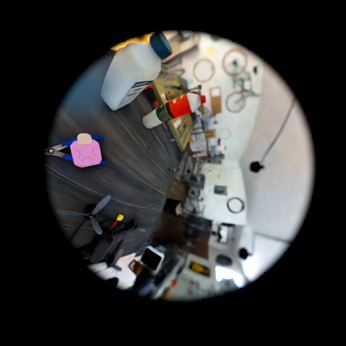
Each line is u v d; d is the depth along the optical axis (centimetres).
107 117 12.1
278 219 64.3
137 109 19.5
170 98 35.0
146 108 22.7
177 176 200.7
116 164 16.0
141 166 23.9
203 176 249.4
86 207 8.2
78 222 6.3
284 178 72.2
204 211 261.4
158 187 32.4
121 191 17.2
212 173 362.2
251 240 116.7
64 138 5.1
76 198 7.1
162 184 35.1
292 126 45.6
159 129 31.1
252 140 199.6
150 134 26.6
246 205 201.5
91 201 9.8
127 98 11.5
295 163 49.4
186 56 89.1
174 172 46.1
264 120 116.9
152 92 20.6
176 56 87.3
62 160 5.2
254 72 59.4
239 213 198.9
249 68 64.2
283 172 75.7
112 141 14.5
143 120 21.7
